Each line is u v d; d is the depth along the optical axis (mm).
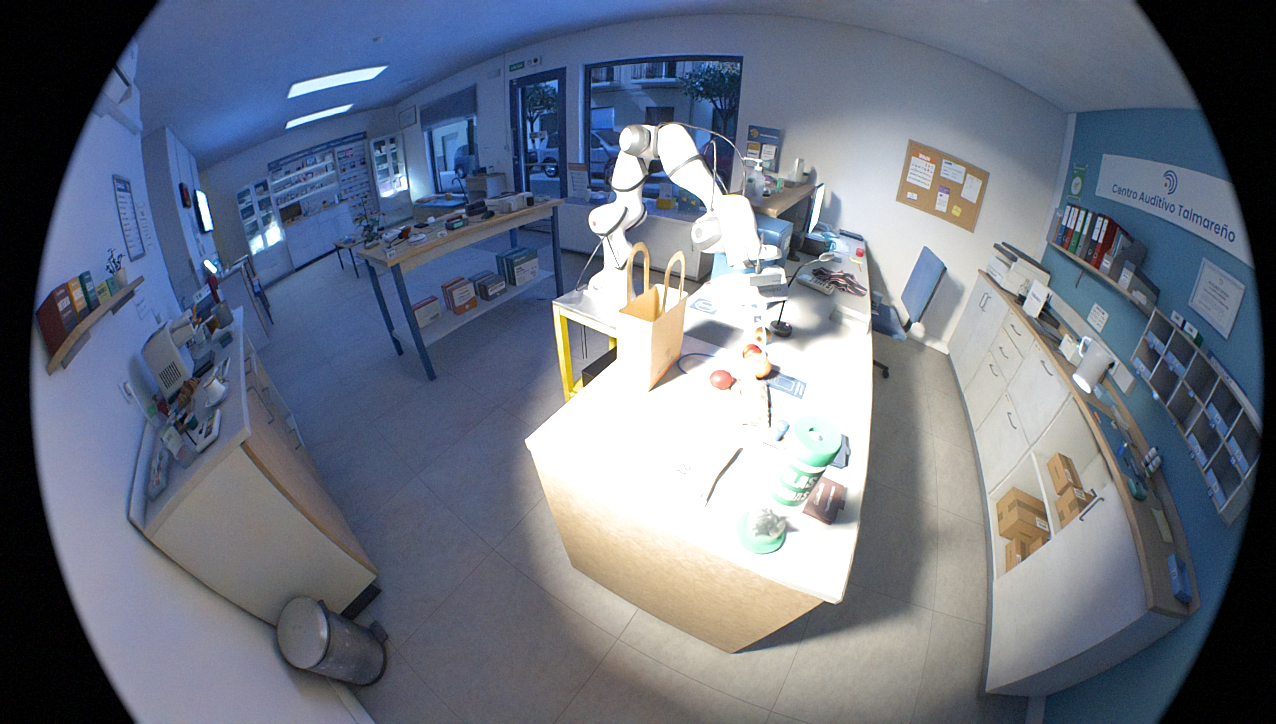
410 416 1734
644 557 751
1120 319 634
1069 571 468
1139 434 428
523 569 1166
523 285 2559
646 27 2271
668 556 680
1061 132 888
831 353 1044
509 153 3945
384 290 3090
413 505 1311
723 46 2129
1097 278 829
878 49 1520
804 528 581
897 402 2000
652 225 3025
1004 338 1489
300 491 724
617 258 1252
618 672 895
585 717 759
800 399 865
